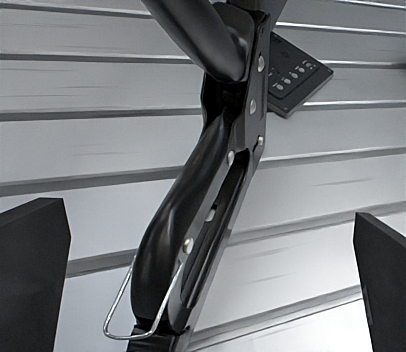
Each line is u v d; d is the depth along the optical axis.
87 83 0.249
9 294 0.065
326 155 0.289
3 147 0.209
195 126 0.260
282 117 0.291
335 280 0.232
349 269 0.239
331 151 0.289
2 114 0.221
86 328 0.177
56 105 0.233
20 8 0.270
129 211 0.213
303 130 0.291
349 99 0.330
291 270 0.226
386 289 0.093
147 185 0.225
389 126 0.328
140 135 0.242
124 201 0.215
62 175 0.211
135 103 0.253
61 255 0.085
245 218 0.235
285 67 0.307
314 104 0.314
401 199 0.287
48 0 0.277
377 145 0.310
